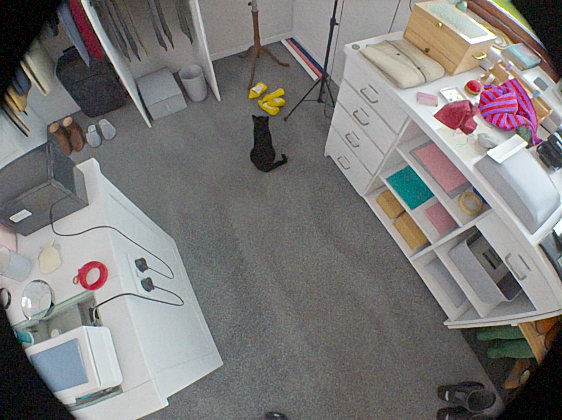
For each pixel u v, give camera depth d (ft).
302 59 8.149
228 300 4.975
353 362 4.534
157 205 5.829
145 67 7.237
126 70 6.362
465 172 2.959
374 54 3.628
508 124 3.117
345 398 4.266
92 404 1.752
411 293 5.097
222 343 4.633
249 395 4.263
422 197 4.623
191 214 5.752
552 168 2.827
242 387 4.317
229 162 6.388
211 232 5.578
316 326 4.805
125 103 6.991
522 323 3.180
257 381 4.369
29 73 4.344
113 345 1.924
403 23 4.798
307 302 4.994
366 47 3.765
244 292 5.049
